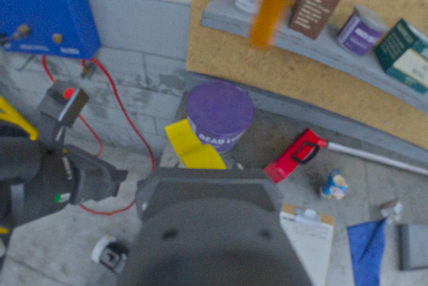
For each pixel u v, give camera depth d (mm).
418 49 279
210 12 295
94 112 1034
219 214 76
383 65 361
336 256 557
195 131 558
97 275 960
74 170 206
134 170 1452
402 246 600
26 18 396
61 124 175
